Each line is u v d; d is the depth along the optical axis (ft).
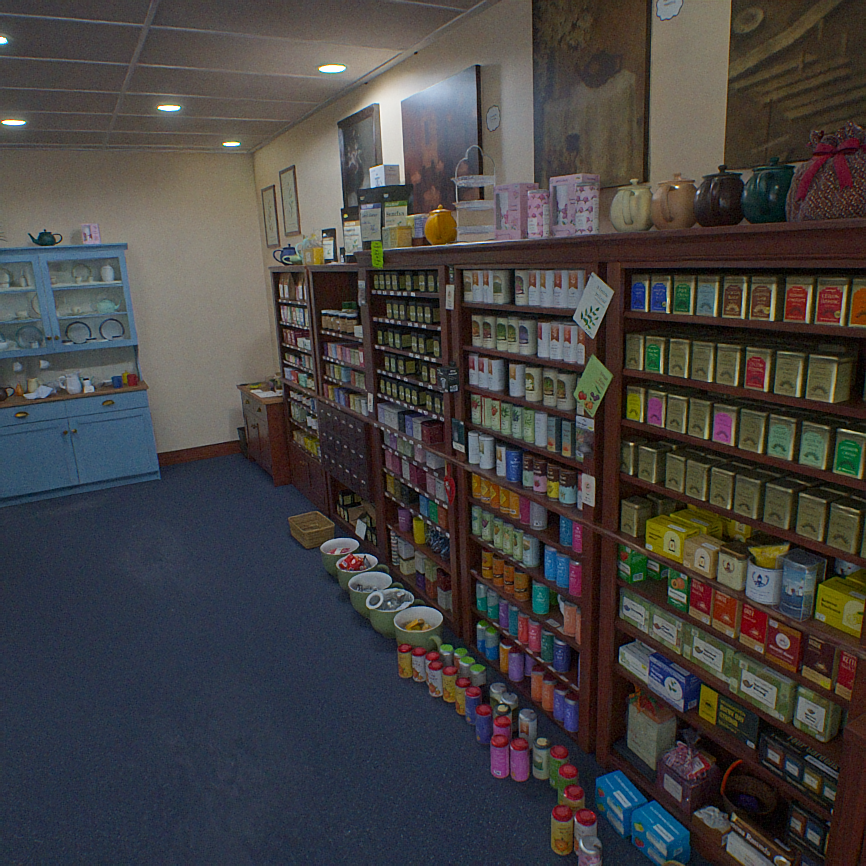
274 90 13.151
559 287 7.448
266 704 9.440
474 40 9.582
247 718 9.161
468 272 9.066
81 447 18.488
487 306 8.672
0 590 13.198
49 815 7.604
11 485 17.872
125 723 9.150
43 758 8.526
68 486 18.682
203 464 21.040
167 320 20.259
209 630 11.435
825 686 5.323
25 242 18.100
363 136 13.102
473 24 9.538
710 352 5.796
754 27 5.770
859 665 4.927
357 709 9.252
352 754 8.404
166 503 17.712
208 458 21.669
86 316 18.263
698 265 5.630
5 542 15.587
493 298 8.617
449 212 9.636
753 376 5.468
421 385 10.695
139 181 19.114
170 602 12.452
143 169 19.098
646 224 6.501
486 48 9.368
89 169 18.459
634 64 6.994
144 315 19.923
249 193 20.618
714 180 5.430
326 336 15.000
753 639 5.879
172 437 21.040
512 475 8.781
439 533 11.080
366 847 7.039
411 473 11.709
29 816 7.597
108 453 18.880
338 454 14.448
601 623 7.556
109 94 12.690
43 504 18.063
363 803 7.626
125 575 13.634
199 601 12.444
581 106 7.776
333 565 12.872
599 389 6.930
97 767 8.341
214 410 21.490
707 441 5.937
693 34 6.453
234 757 8.434
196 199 19.936
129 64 10.856
